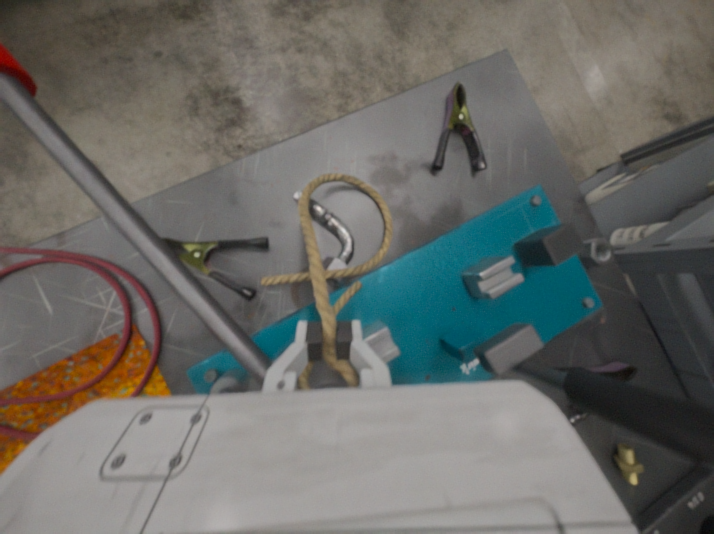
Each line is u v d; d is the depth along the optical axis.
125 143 1.044
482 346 0.160
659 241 0.338
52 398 0.203
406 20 1.257
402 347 0.235
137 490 0.070
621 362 0.283
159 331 0.219
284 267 0.241
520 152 0.284
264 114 1.129
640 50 1.444
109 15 1.070
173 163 1.063
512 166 0.281
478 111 0.280
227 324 0.158
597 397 0.101
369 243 0.253
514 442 0.087
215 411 0.089
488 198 0.274
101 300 0.218
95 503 0.067
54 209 0.992
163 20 1.099
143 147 1.052
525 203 0.263
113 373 0.215
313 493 0.072
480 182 0.275
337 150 0.256
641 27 1.456
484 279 0.218
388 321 0.235
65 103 1.024
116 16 1.074
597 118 1.371
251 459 0.078
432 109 0.273
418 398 0.098
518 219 0.261
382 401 0.096
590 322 0.281
